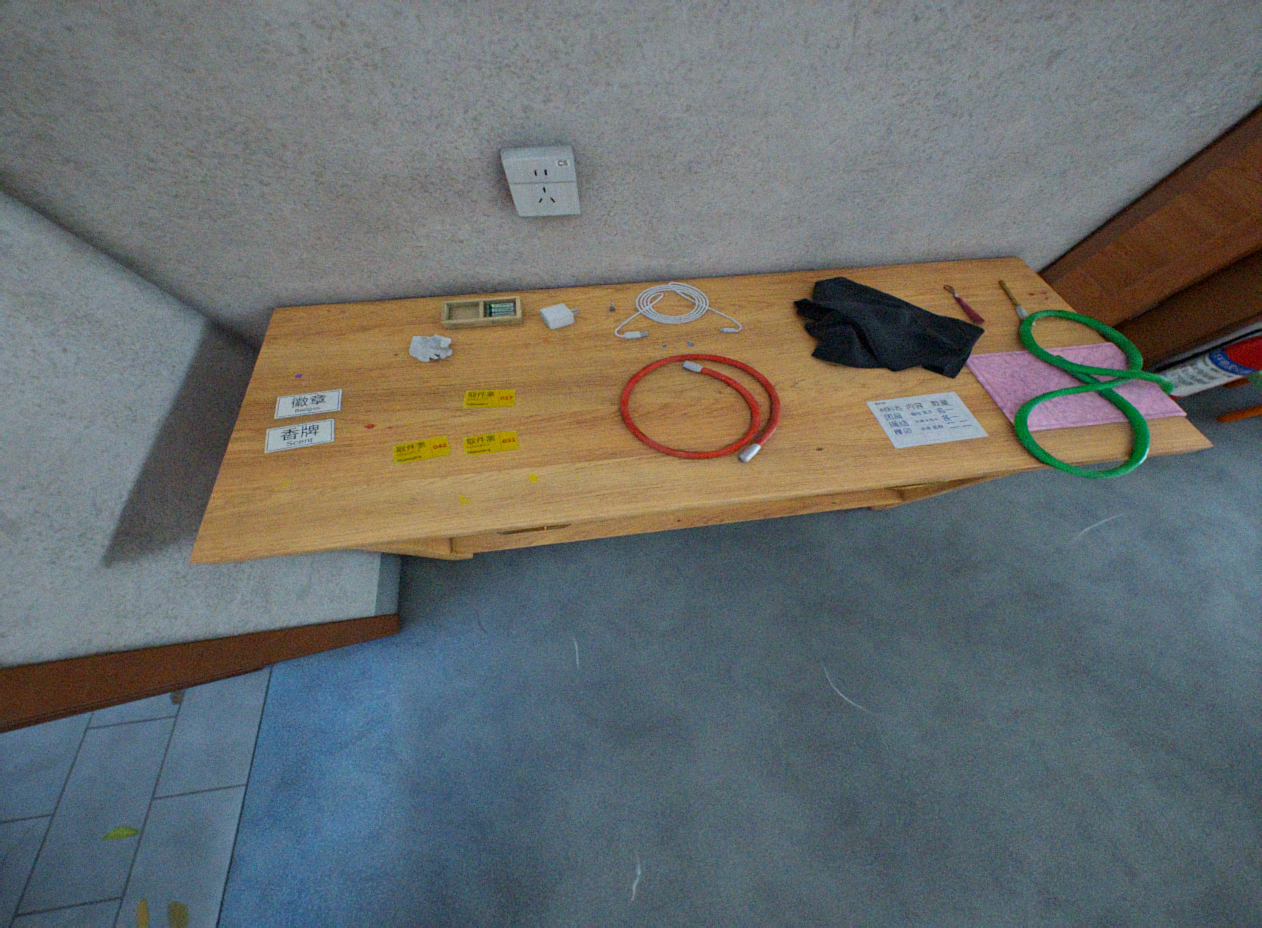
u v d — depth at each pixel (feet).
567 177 1.731
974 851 2.999
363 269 2.172
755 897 2.859
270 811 3.035
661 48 1.419
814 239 2.359
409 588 3.836
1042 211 2.367
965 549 4.125
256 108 1.442
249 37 1.267
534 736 3.291
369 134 1.564
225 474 1.815
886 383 2.145
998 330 2.356
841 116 1.714
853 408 2.060
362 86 1.419
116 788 3.078
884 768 3.232
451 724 3.320
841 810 3.100
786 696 3.462
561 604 3.792
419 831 2.996
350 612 3.121
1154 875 2.954
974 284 2.553
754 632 3.705
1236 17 1.542
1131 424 2.016
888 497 3.817
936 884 2.909
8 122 1.395
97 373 1.794
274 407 1.997
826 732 3.342
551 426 1.973
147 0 1.168
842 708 3.427
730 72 1.513
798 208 2.137
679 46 1.420
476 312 2.325
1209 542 4.211
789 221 2.212
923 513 4.309
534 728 3.317
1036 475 4.560
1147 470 4.619
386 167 1.688
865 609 3.821
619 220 2.073
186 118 1.445
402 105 1.487
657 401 2.059
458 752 3.230
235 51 1.294
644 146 1.734
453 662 3.540
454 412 2.002
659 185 1.915
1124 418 2.043
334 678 3.464
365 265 2.149
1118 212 2.449
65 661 1.503
